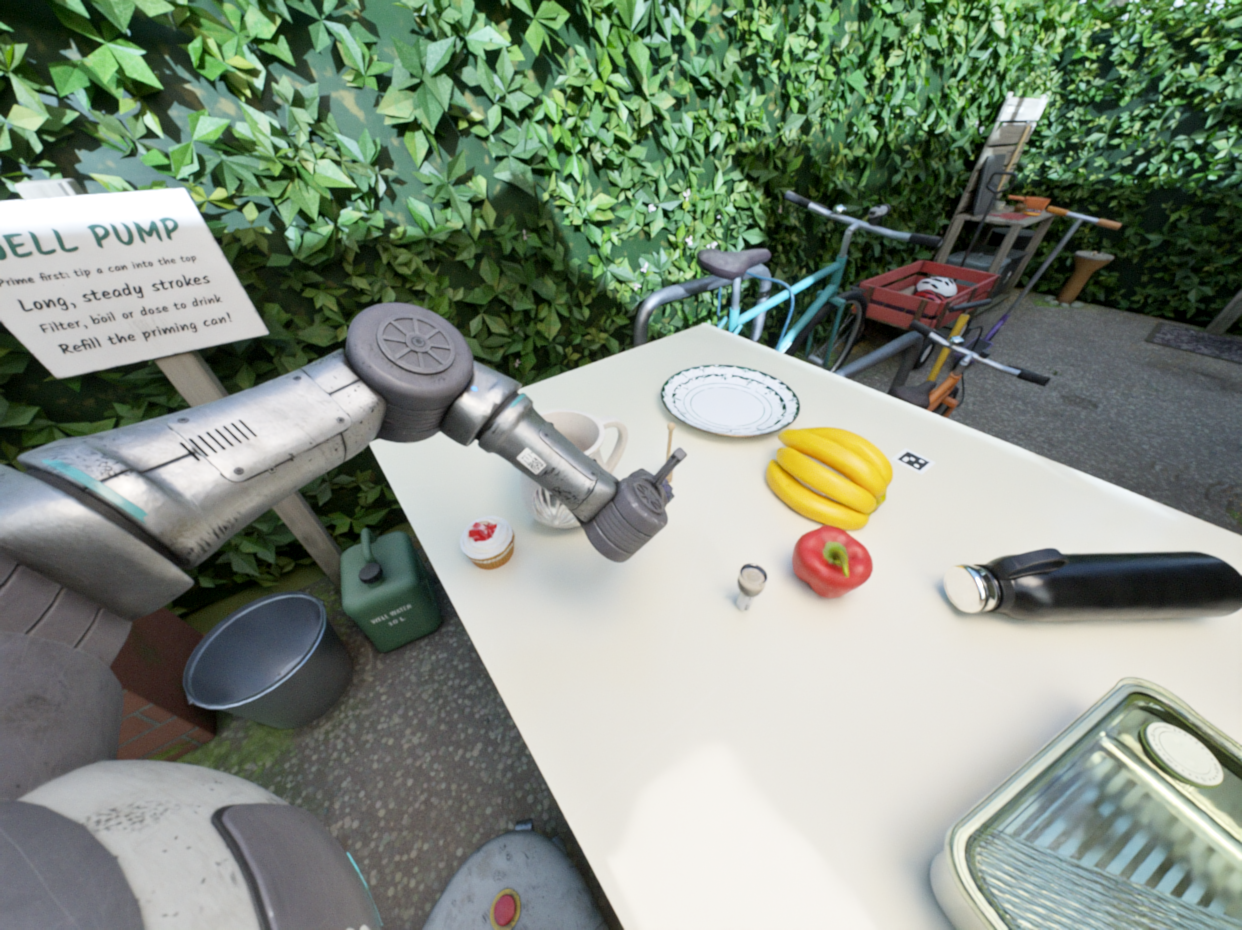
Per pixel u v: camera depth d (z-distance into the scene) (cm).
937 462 68.5
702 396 84.2
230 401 22.8
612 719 39.5
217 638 102.4
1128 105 296.9
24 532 15.7
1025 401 226.9
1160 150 291.6
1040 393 233.3
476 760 101.4
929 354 257.9
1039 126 331.3
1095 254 321.7
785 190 185.9
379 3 94.1
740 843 32.7
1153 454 190.6
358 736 105.5
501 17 108.1
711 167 164.2
